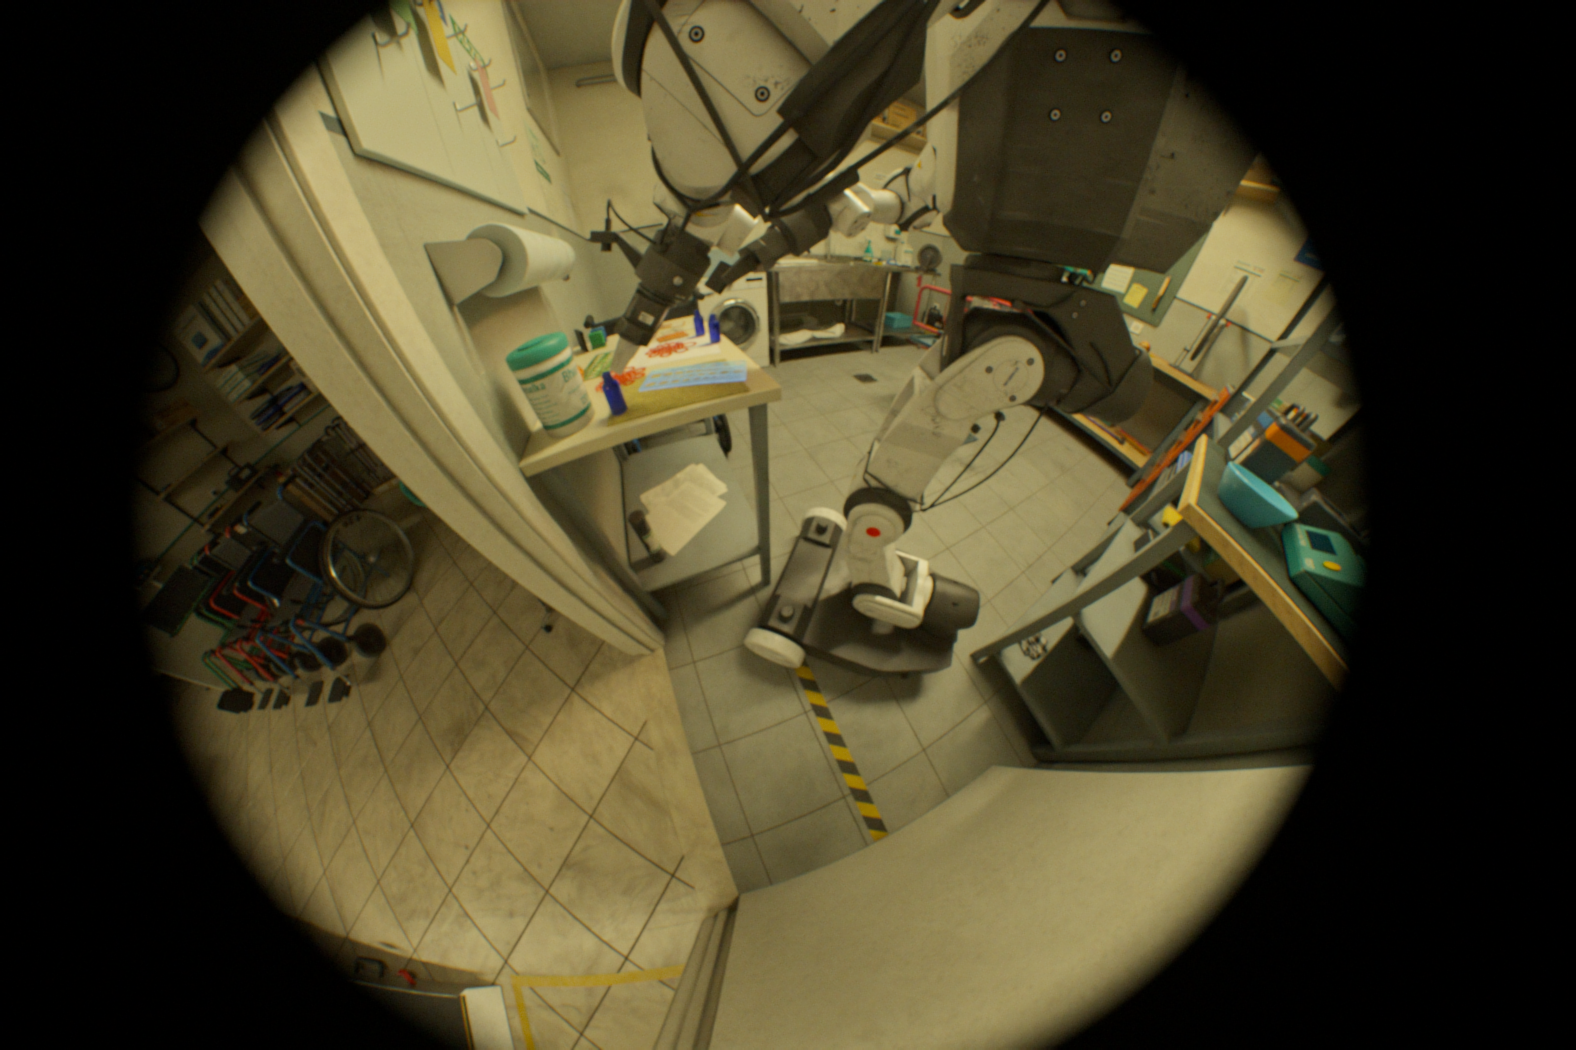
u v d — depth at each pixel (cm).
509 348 43.7
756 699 84.5
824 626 83.7
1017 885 18.0
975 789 51.5
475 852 42.5
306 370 12.2
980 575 104.8
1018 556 107.8
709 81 6.0
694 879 47.3
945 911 20.4
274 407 80.8
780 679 88.4
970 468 149.0
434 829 43.5
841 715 78.5
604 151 118.5
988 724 67.4
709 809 61.7
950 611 66.3
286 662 60.6
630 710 82.4
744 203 13.0
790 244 38.6
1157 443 120.9
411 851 35.4
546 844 49.7
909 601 73.3
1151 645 34.7
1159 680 29.4
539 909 35.3
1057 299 17.9
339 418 133.5
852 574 74.8
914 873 32.7
